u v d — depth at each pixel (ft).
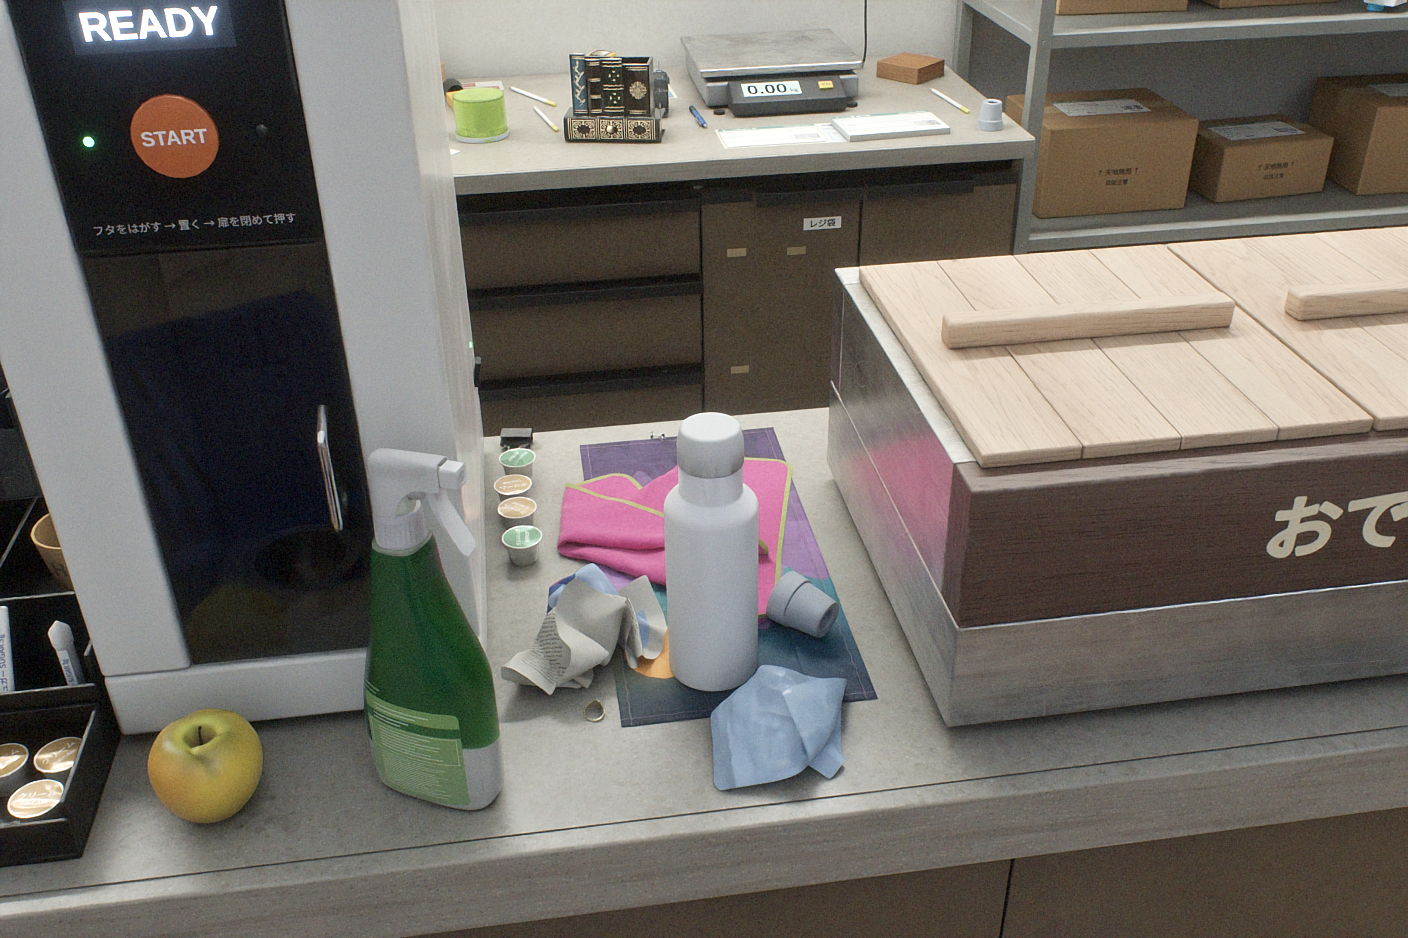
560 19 8.994
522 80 9.026
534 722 3.386
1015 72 9.655
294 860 3.002
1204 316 3.490
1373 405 3.141
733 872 3.139
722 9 9.118
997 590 3.067
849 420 4.001
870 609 3.769
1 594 3.598
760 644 3.638
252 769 3.032
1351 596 3.243
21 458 4.107
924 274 3.866
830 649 3.614
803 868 3.167
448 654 2.886
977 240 8.121
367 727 3.116
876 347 3.608
